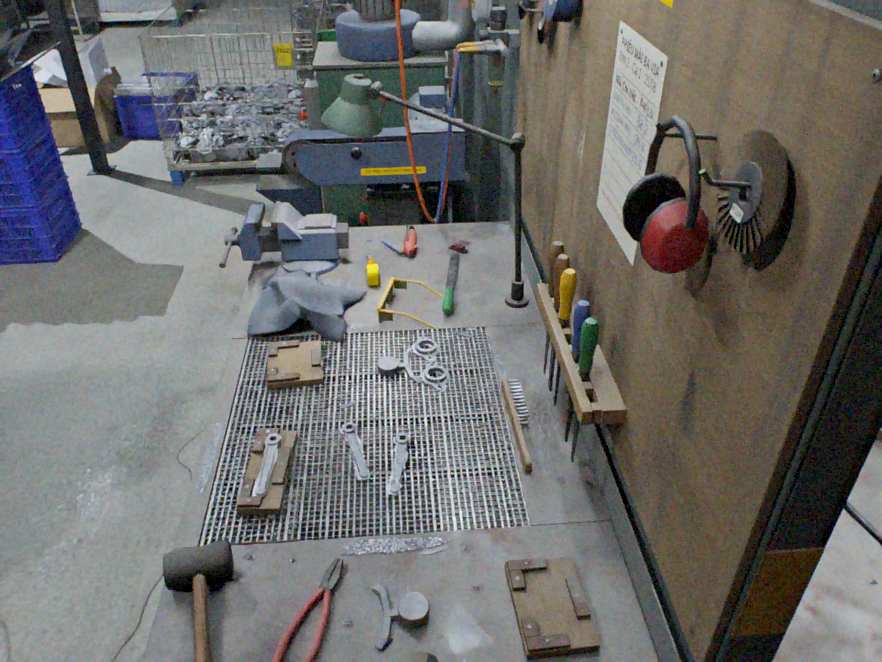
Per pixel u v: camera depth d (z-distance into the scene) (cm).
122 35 786.3
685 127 75.3
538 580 112.3
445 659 103.4
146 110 510.3
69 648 197.4
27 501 240.9
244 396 152.9
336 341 166.9
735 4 72.2
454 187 298.8
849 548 118.6
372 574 115.3
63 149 506.4
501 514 125.2
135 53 722.2
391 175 225.2
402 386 154.8
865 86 53.2
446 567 116.3
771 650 85.4
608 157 116.5
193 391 287.5
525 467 132.3
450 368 171.9
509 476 133.5
